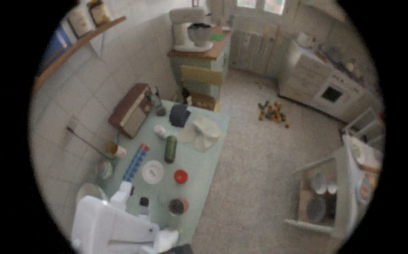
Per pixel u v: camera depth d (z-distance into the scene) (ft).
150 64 2.478
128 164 1.757
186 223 1.325
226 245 2.722
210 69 3.049
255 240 2.725
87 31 0.674
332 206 2.174
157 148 1.909
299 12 2.986
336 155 1.837
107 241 0.208
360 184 0.910
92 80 1.273
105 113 1.701
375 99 2.272
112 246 0.223
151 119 2.219
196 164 1.767
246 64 6.174
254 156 4.269
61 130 0.914
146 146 1.825
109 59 1.436
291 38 4.225
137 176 1.659
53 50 0.375
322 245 2.003
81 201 0.226
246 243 2.703
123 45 1.580
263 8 3.598
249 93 5.951
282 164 4.024
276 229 2.827
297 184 3.556
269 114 5.002
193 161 1.792
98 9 0.640
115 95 1.825
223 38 3.366
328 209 2.096
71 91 0.979
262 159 4.189
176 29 2.466
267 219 3.065
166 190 1.565
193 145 1.918
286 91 5.109
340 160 1.667
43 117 0.628
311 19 2.936
